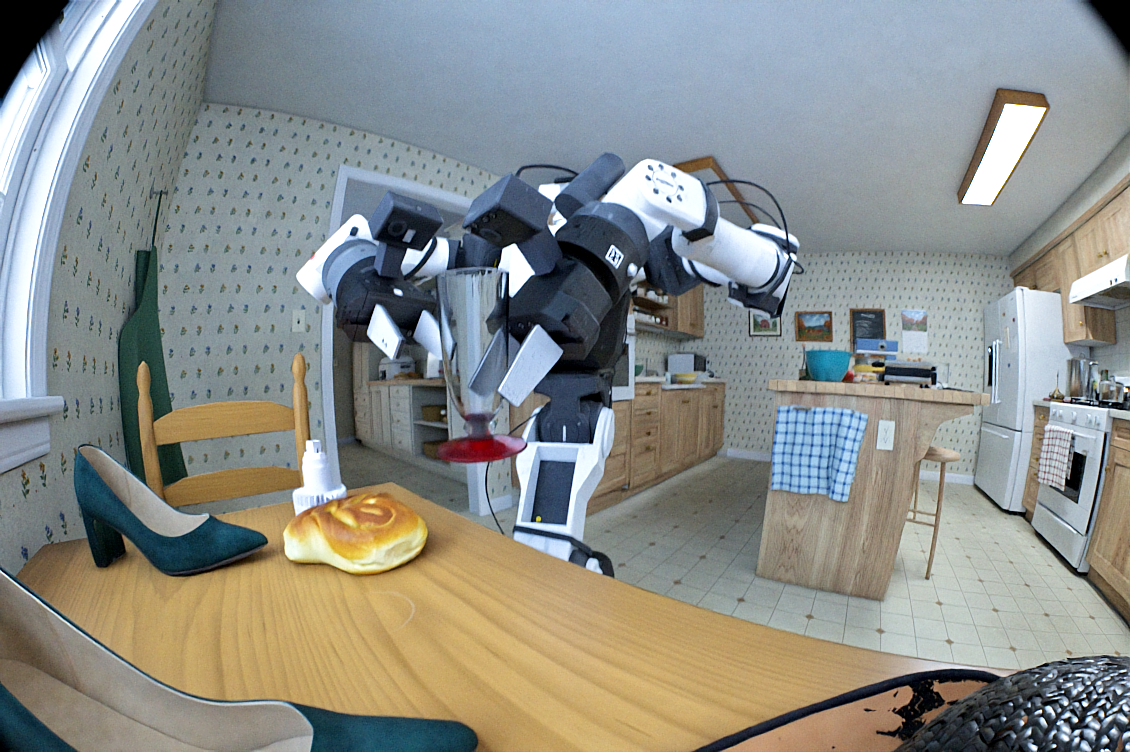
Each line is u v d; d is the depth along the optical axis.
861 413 1.233
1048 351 1.384
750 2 0.723
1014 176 1.000
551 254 0.305
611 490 2.671
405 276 0.714
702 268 0.615
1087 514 0.765
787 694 0.157
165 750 0.054
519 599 0.272
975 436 2.478
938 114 0.919
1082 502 0.826
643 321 3.278
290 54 0.774
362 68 1.015
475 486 2.445
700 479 3.345
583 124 1.689
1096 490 0.728
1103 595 0.536
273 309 1.361
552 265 0.309
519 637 0.225
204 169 0.920
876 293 3.025
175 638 0.141
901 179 1.616
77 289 0.278
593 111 1.566
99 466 0.190
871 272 3.019
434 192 1.914
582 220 0.311
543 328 0.291
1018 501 1.631
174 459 0.769
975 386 2.442
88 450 0.176
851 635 1.054
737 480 3.271
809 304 3.517
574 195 0.323
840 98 1.119
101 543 0.171
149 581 0.185
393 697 0.158
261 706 0.097
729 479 3.314
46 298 0.171
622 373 2.590
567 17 0.909
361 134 1.489
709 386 3.855
